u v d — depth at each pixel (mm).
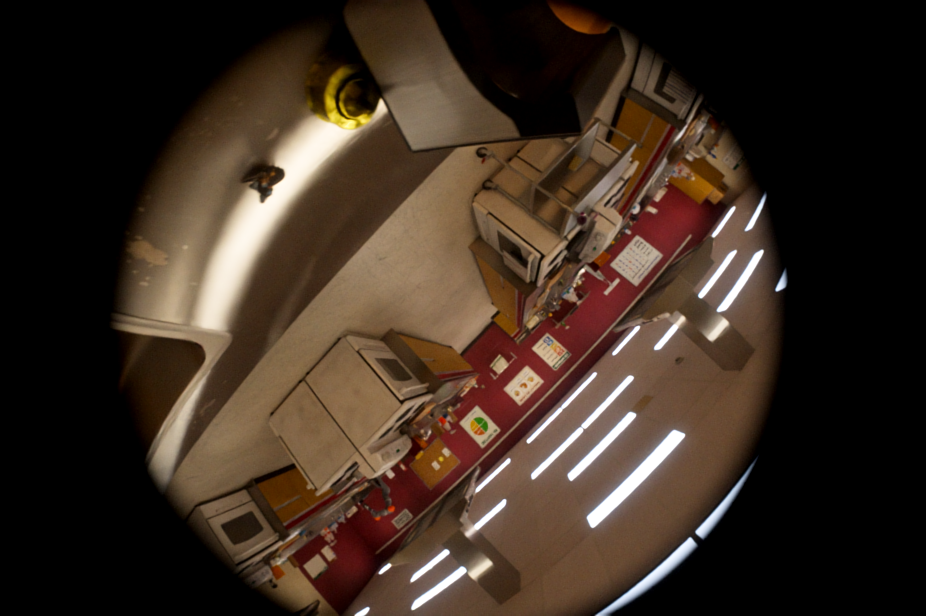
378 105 378
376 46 273
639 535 1739
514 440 7635
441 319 4694
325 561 6549
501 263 3290
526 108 257
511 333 7510
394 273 2649
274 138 347
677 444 2216
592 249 2745
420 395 3001
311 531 4237
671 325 4662
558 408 6987
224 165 324
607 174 1955
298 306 617
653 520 1749
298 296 595
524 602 2046
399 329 3697
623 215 5305
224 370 574
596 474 2975
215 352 521
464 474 7744
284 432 2711
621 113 3557
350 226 564
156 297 363
